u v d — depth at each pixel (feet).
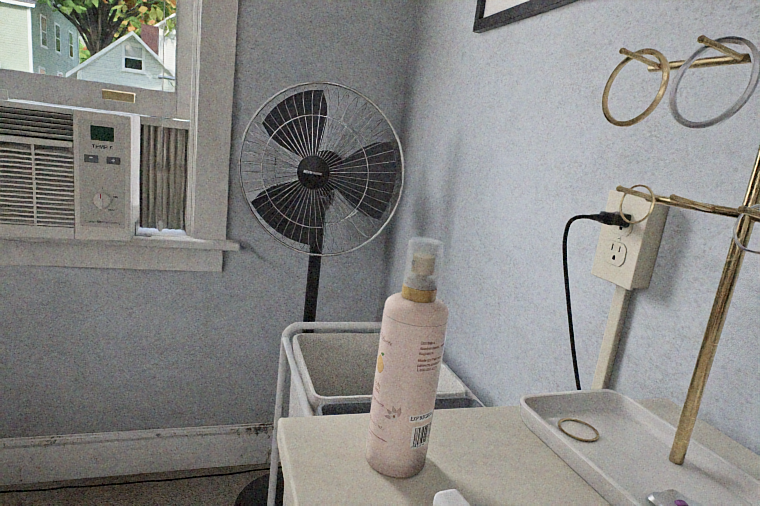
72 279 4.491
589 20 2.478
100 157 4.018
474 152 3.522
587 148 2.447
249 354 5.150
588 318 2.387
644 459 1.415
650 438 1.530
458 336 3.624
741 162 1.729
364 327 3.804
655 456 1.437
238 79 4.464
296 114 3.917
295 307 5.164
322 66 4.640
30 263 4.316
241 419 5.309
